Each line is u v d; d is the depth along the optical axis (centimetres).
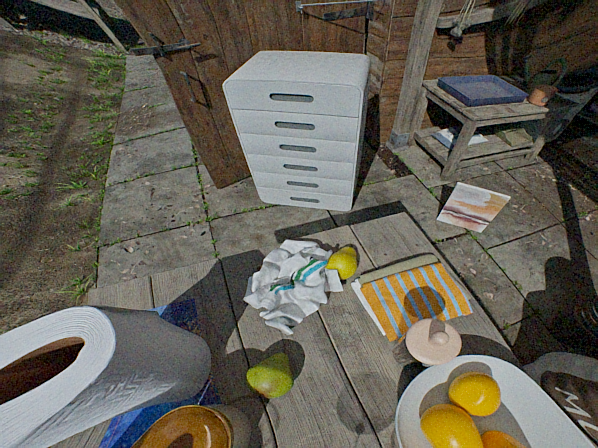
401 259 66.2
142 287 60.7
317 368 51.2
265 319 57.0
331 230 71.3
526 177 197.0
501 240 161.6
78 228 164.2
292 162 142.0
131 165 201.4
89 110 251.4
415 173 197.1
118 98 273.5
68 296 135.7
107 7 432.0
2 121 233.7
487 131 205.4
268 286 57.9
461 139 162.5
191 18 104.8
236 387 48.4
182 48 105.4
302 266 59.9
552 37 179.5
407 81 166.9
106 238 159.3
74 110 256.0
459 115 157.7
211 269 64.0
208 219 169.2
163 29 102.3
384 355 52.8
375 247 68.2
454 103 155.0
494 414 44.7
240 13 112.8
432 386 46.8
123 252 153.6
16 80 276.0
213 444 33.1
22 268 146.7
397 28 140.9
